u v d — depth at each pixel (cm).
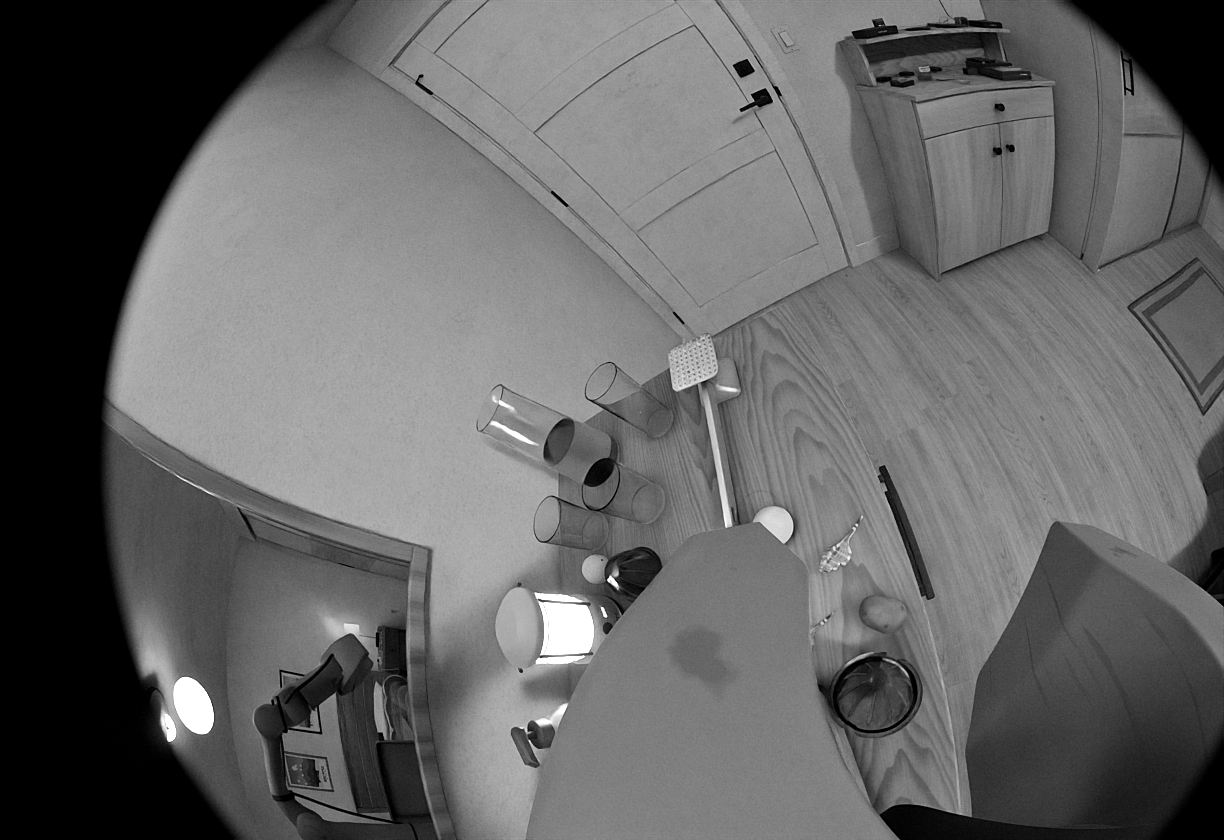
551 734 26.3
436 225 51.3
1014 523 79.9
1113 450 60.5
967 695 69.4
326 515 24.4
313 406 25.3
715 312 166.2
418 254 46.0
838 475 34.9
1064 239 77.4
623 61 56.6
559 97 63.6
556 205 100.3
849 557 31.2
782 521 32.9
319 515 23.5
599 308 107.9
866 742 23.2
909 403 113.7
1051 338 83.3
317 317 26.2
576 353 86.1
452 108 52.0
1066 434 74.5
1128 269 55.0
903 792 18.7
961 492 93.9
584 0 31.5
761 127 85.9
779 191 111.8
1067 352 78.1
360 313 33.6
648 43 51.6
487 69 44.8
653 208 112.2
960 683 72.5
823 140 89.6
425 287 46.9
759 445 41.4
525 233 83.1
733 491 40.2
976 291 107.4
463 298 55.5
